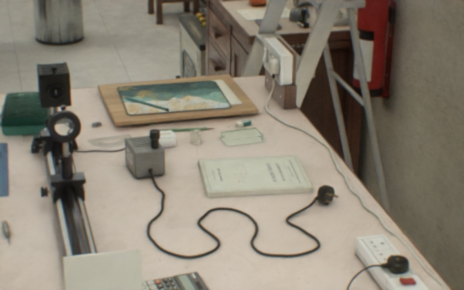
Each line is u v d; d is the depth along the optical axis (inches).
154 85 116.45
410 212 144.54
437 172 134.56
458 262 130.59
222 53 168.33
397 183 148.36
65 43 245.86
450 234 132.23
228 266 80.93
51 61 234.61
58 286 77.69
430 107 135.02
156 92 114.33
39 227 86.44
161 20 263.30
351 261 82.01
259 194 93.03
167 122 108.94
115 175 96.34
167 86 116.21
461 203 128.32
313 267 81.02
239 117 110.64
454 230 130.96
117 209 89.80
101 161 99.26
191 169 97.90
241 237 85.43
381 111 152.14
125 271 61.91
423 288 75.33
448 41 128.12
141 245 83.85
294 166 97.82
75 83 221.14
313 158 100.82
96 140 104.06
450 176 130.79
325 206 91.06
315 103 156.15
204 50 185.47
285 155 101.38
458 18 124.89
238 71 159.88
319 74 154.40
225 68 167.10
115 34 254.92
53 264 80.74
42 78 91.54
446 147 131.24
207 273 79.87
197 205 90.80
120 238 84.90
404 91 143.06
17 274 79.22
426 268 81.18
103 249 83.12
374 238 82.37
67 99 92.91
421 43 136.13
